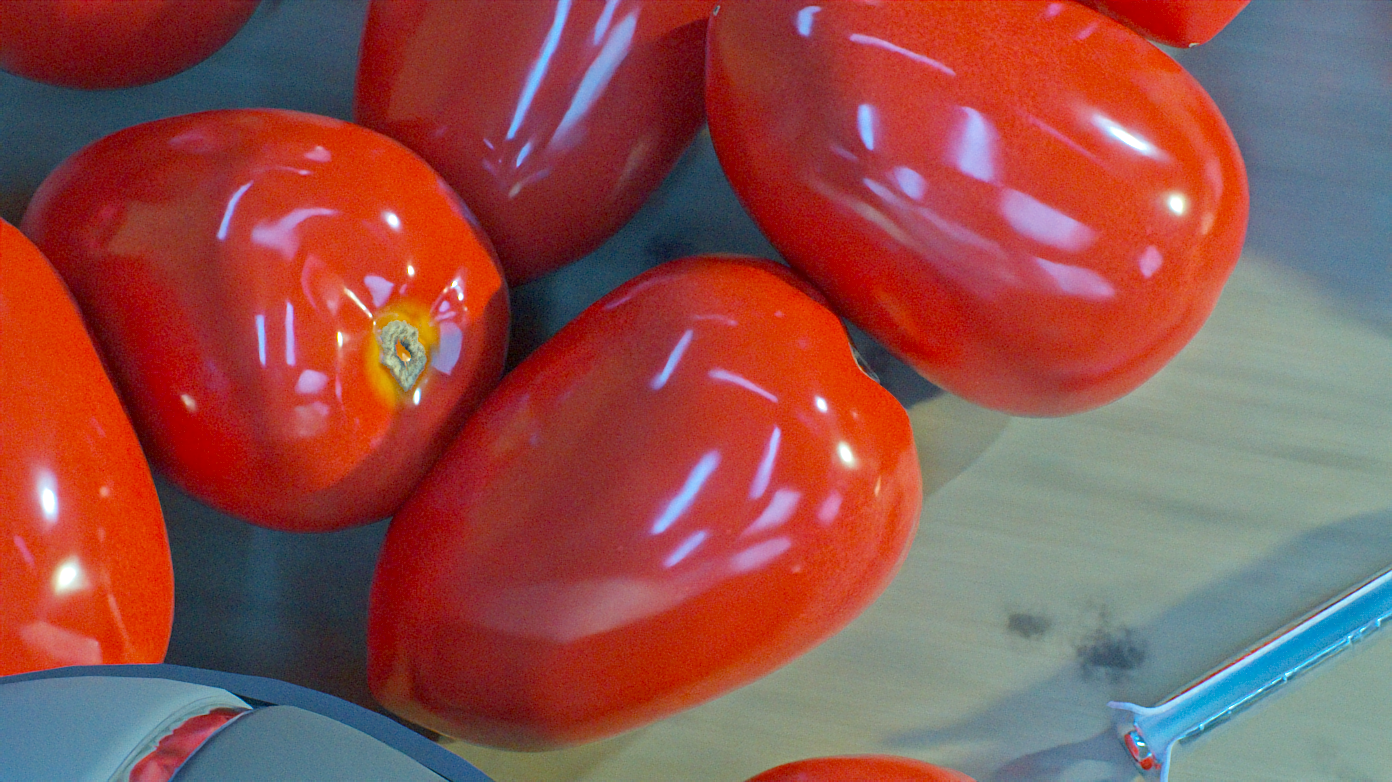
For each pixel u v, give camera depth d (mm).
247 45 553
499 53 500
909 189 477
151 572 468
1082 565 516
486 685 480
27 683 423
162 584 471
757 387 471
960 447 523
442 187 490
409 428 484
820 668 513
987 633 513
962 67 478
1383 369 524
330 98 549
